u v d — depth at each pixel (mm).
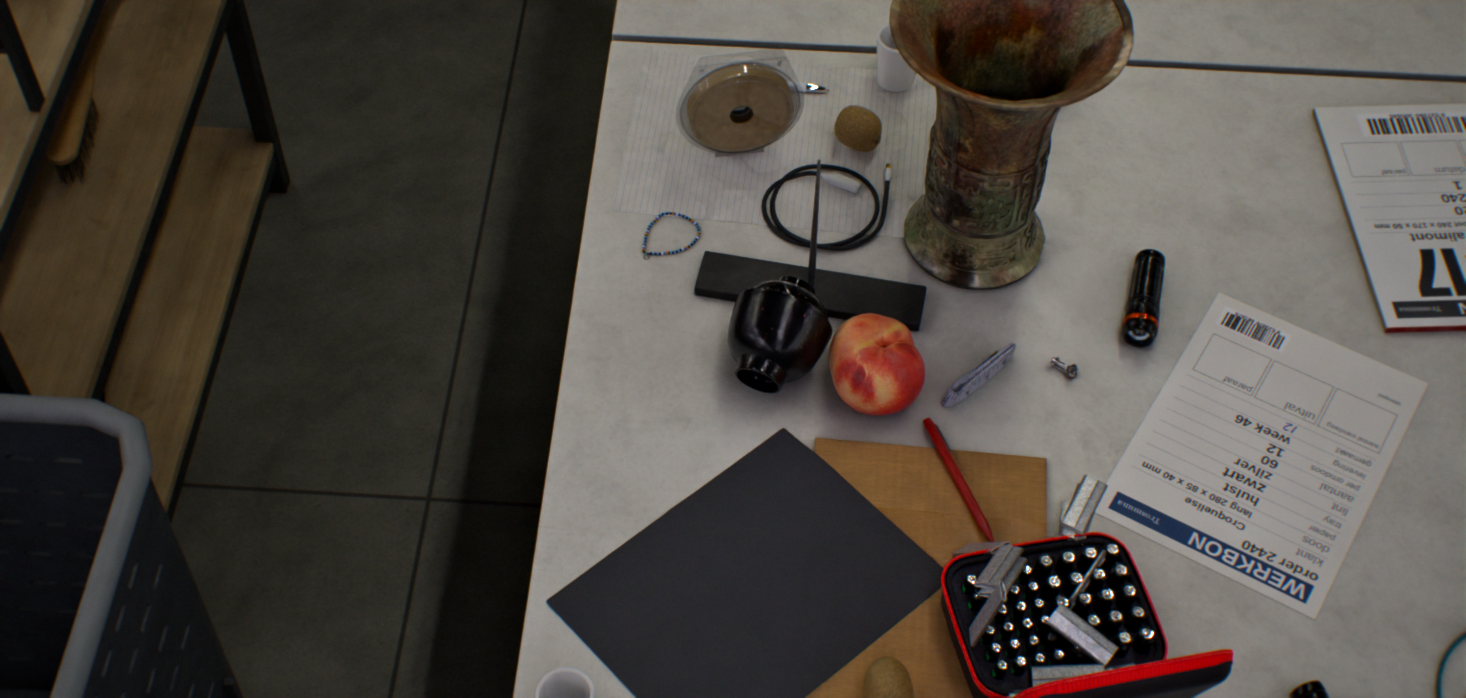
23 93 2020
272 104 3174
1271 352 1780
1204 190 1910
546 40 3276
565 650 1579
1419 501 1676
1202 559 1637
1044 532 1649
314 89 3197
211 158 2931
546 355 2843
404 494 2686
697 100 1858
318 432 2752
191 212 2860
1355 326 1801
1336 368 1768
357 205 3032
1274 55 2035
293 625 2552
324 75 3219
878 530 1649
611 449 1707
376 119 3153
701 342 1785
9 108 2045
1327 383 1757
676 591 1614
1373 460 1703
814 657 1570
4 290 2324
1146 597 1571
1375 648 1584
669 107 1980
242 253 2824
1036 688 1381
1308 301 1820
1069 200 1901
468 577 2601
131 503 1731
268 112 2914
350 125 3144
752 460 1700
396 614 2564
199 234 2833
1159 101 1990
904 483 1681
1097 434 1720
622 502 1671
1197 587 1620
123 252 2363
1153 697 1413
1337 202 1901
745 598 1610
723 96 1860
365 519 2659
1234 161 1936
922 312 1809
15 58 1979
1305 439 1717
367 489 2691
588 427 1722
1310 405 1741
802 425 1725
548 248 2977
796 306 1696
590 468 1694
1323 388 1754
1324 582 1623
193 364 2679
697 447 1709
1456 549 1645
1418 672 1570
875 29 2057
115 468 1867
